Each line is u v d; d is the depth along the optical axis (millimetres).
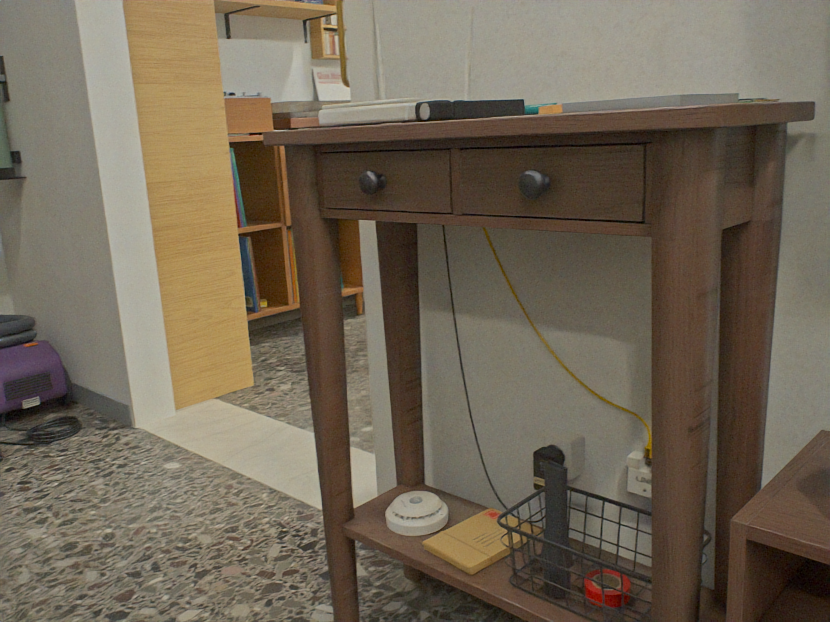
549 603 1062
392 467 1561
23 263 2734
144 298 2327
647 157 803
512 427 1338
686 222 772
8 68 2483
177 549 1645
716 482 1006
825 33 893
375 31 1370
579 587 1086
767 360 961
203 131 2448
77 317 2508
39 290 2683
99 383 2495
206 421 2379
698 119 719
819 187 931
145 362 2355
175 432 2303
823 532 735
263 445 2171
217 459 2092
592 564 1143
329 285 1213
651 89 1048
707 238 777
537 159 892
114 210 2227
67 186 2361
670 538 863
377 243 1345
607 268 1149
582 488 1262
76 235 2388
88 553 1648
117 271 2255
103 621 1409
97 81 2147
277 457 2085
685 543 851
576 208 870
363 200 1105
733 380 961
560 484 1034
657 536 874
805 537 728
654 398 838
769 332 952
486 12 1203
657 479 858
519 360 1298
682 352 804
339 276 1226
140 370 2346
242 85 3497
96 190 2234
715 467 1096
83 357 2541
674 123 735
